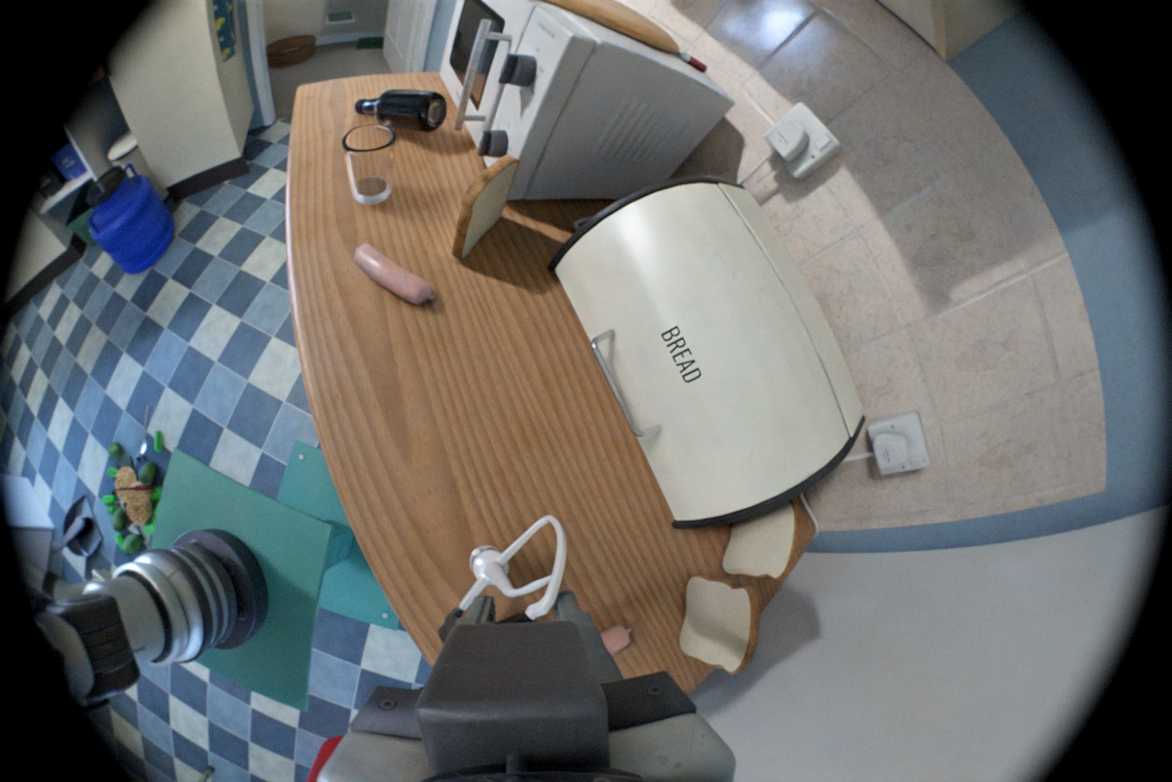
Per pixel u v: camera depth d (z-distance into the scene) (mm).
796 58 254
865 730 160
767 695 288
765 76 305
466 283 357
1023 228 131
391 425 283
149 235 504
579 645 57
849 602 353
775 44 261
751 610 276
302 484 847
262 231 932
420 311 324
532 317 383
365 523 248
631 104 300
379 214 327
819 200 349
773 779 168
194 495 263
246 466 763
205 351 743
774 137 313
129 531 404
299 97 294
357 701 693
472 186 268
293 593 308
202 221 763
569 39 193
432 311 330
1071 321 106
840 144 284
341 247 296
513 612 282
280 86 1033
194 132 476
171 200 648
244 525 298
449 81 401
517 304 379
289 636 281
